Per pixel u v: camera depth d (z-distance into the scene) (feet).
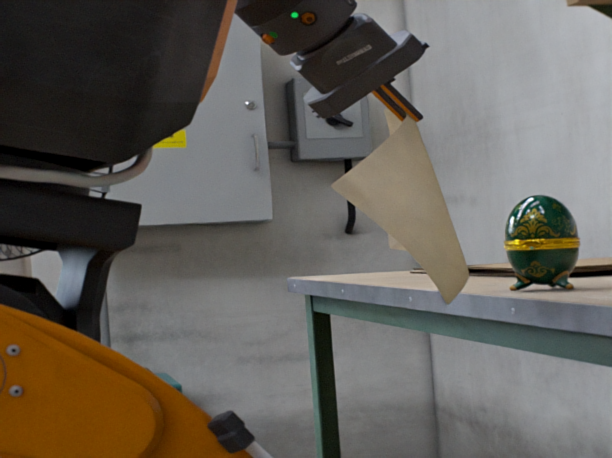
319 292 6.235
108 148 1.934
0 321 1.852
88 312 2.084
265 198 11.934
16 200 1.939
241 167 11.893
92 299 2.090
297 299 12.716
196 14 1.957
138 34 1.878
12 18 1.813
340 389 12.778
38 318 1.908
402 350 12.934
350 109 12.472
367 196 3.699
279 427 12.632
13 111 1.861
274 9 3.509
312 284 6.371
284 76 12.755
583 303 3.355
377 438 12.847
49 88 1.852
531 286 4.430
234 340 12.563
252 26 3.604
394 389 12.902
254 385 12.592
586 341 3.535
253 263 12.628
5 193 1.933
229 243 12.583
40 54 1.836
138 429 1.920
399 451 12.894
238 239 12.604
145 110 1.919
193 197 11.786
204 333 12.500
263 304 12.638
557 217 4.029
